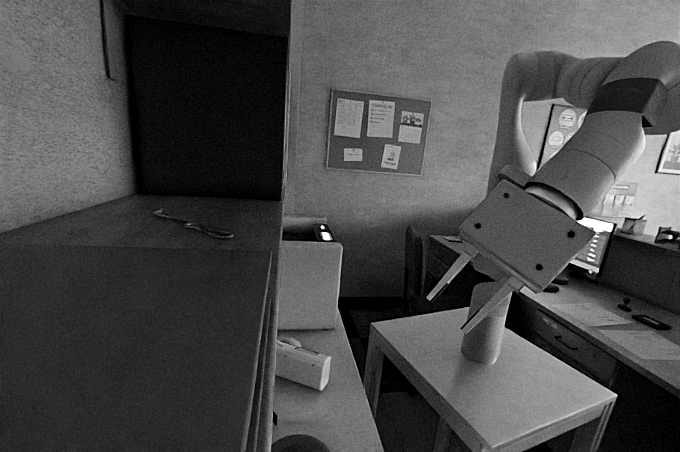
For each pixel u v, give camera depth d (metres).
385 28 2.439
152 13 0.596
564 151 0.371
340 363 0.800
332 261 0.880
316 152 2.603
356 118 2.569
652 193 3.252
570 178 0.350
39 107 0.386
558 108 2.824
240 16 0.576
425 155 2.757
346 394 0.697
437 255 2.812
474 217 0.399
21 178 0.363
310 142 2.575
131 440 0.076
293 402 0.663
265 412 0.137
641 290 1.814
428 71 2.575
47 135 0.400
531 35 2.630
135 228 0.393
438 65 2.575
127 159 0.604
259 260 0.204
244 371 0.103
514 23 2.583
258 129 0.640
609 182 0.352
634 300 1.791
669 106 0.349
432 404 0.757
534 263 0.356
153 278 0.165
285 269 0.864
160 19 0.566
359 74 2.497
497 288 0.802
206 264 0.190
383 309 3.048
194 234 0.389
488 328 0.824
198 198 0.634
